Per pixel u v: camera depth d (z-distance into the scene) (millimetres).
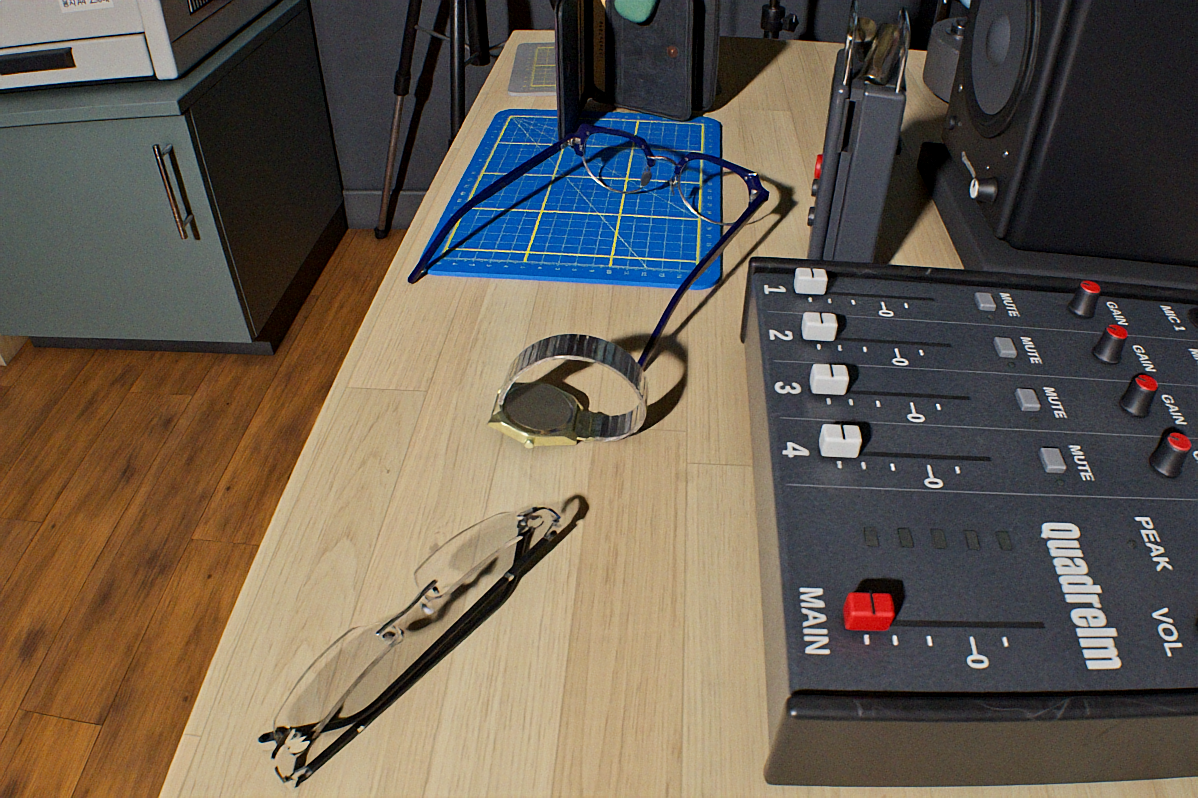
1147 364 357
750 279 410
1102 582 269
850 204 438
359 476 371
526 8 1613
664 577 333
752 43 802
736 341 445
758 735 283
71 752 991
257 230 1493
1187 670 242
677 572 335
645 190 560
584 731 284
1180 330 378
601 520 354
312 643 307
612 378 422
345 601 321
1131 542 280
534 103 679
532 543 345
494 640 310
